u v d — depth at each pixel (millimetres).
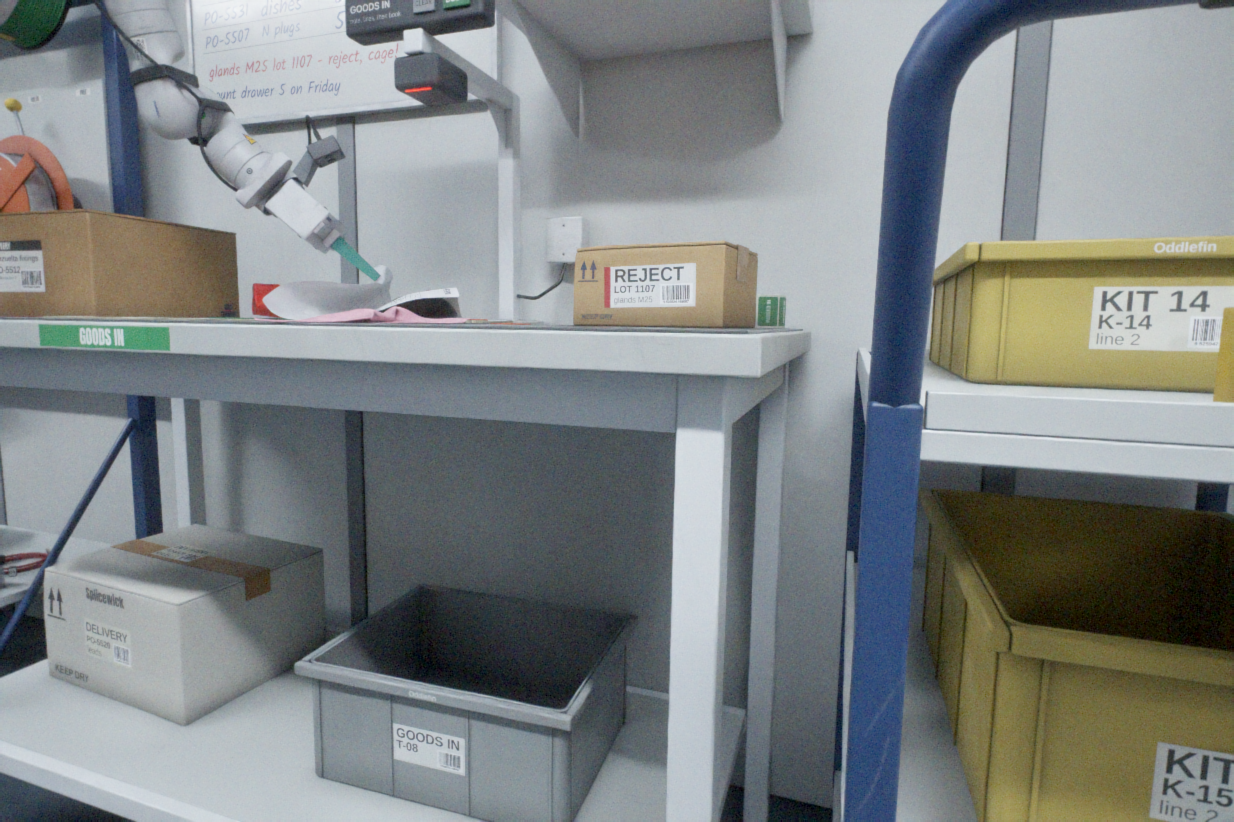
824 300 1096
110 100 1451
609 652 947
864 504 330
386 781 891
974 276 582
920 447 320
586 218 1218
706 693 558
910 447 320
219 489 1589
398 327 603
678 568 556
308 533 1512
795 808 1196
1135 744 416
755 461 1160
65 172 1511
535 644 1113
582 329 543
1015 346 567
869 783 342
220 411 1563
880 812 342
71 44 1603
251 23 1397
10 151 1433
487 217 1284
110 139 1463
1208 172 915
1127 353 540
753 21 1018
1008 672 438
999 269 565
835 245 1082
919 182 274
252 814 859
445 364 576
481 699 825
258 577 1143
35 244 990
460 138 1286
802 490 1139
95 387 776
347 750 906
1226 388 321
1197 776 407
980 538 771
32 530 1731
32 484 1818
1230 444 280
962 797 515
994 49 983
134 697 1085
